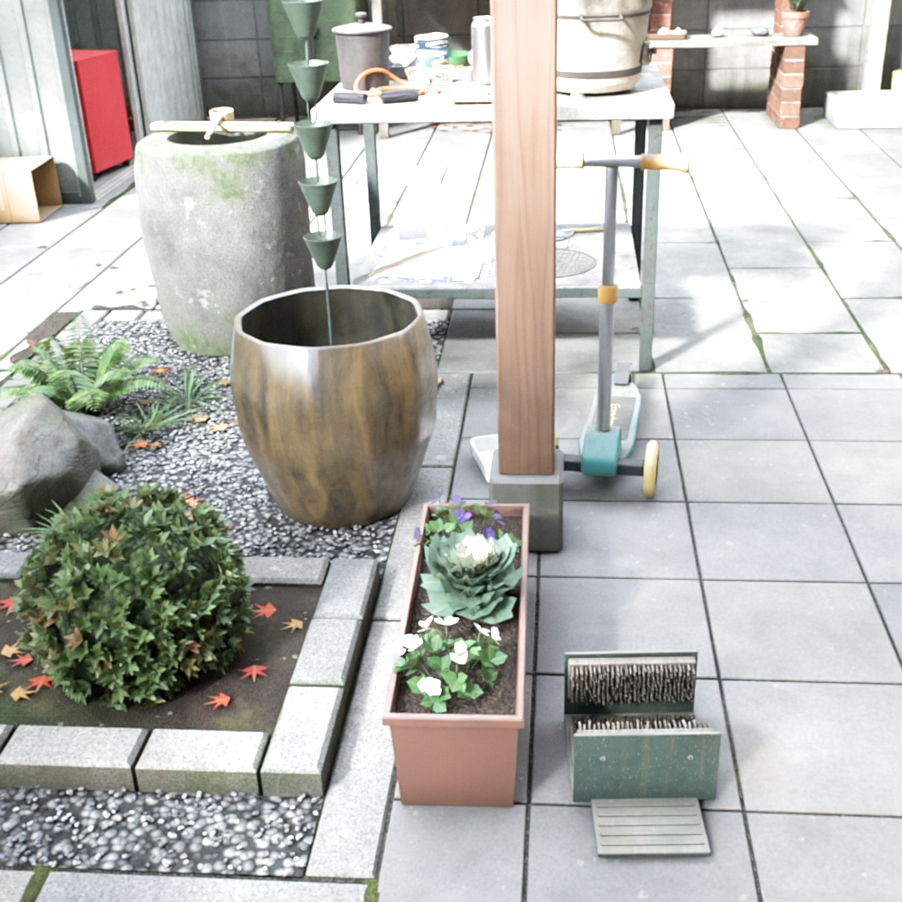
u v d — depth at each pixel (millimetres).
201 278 3115
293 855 1589
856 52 6149
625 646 1987
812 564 2202
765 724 1797
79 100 4707
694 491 2472
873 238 4078
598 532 2332
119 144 5349
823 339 3237
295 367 2170
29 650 1867
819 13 6077
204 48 6407
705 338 3268
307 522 2387
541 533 2243
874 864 1541
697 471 2553
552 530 2238
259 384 2211
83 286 3862
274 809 1670
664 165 2206
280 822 1640
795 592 2119
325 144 2159
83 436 2515
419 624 1682
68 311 3635
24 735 1757
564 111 2755
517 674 1652
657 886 1518
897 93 5740
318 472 2261
